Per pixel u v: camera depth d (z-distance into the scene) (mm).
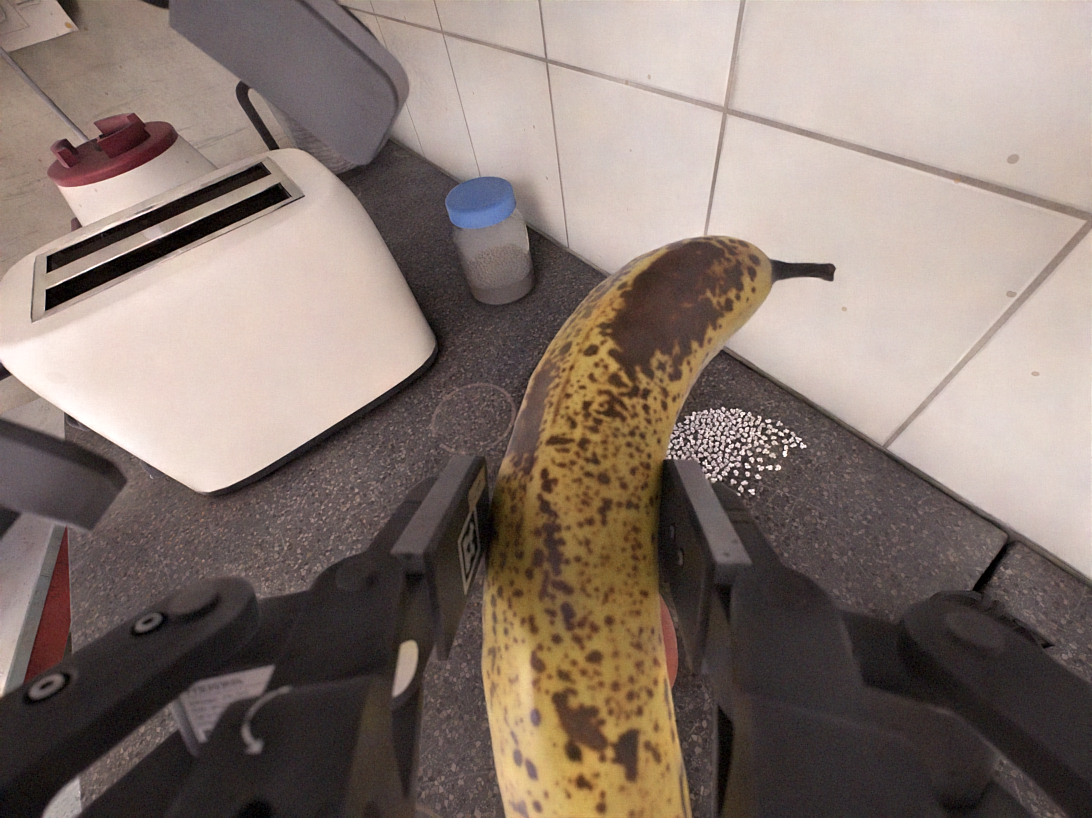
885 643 54
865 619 58
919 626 50
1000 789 51
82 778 284
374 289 366
